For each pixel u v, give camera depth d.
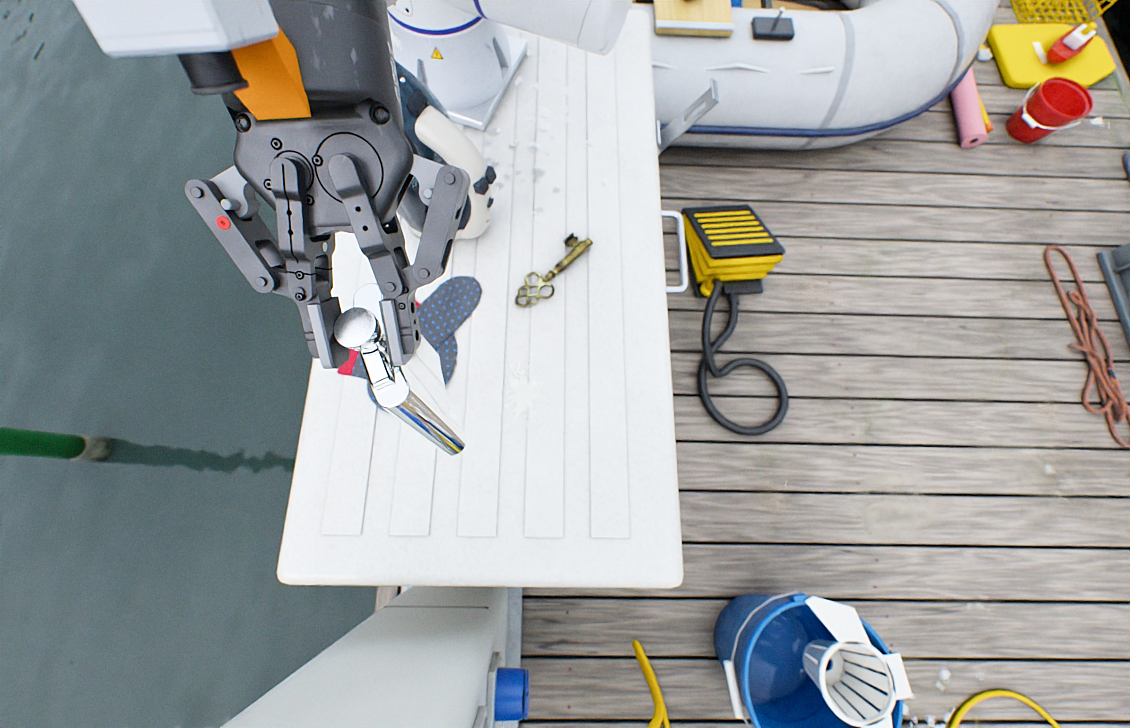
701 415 1.198
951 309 1.309
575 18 0.535
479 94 0.727
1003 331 1.294
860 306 1.303
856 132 1.254
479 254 0.685
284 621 1.430
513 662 1.015
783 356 1.252
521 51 0.779
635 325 0.663
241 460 1.564
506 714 0.606
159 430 1.584
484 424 0.613
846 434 1.195
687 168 1.419
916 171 1.445
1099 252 1.364
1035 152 1.476
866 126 1.254
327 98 0.185
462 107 0.736
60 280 1.730
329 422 0.611
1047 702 1.035
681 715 1.007
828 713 0.904
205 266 1.764
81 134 1.917
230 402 1.619
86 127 1.928
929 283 1.330
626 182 0.733
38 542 1.473
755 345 1.259
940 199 1.415
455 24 0.630
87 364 1.642
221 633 1.416
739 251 1.167
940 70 1.193
